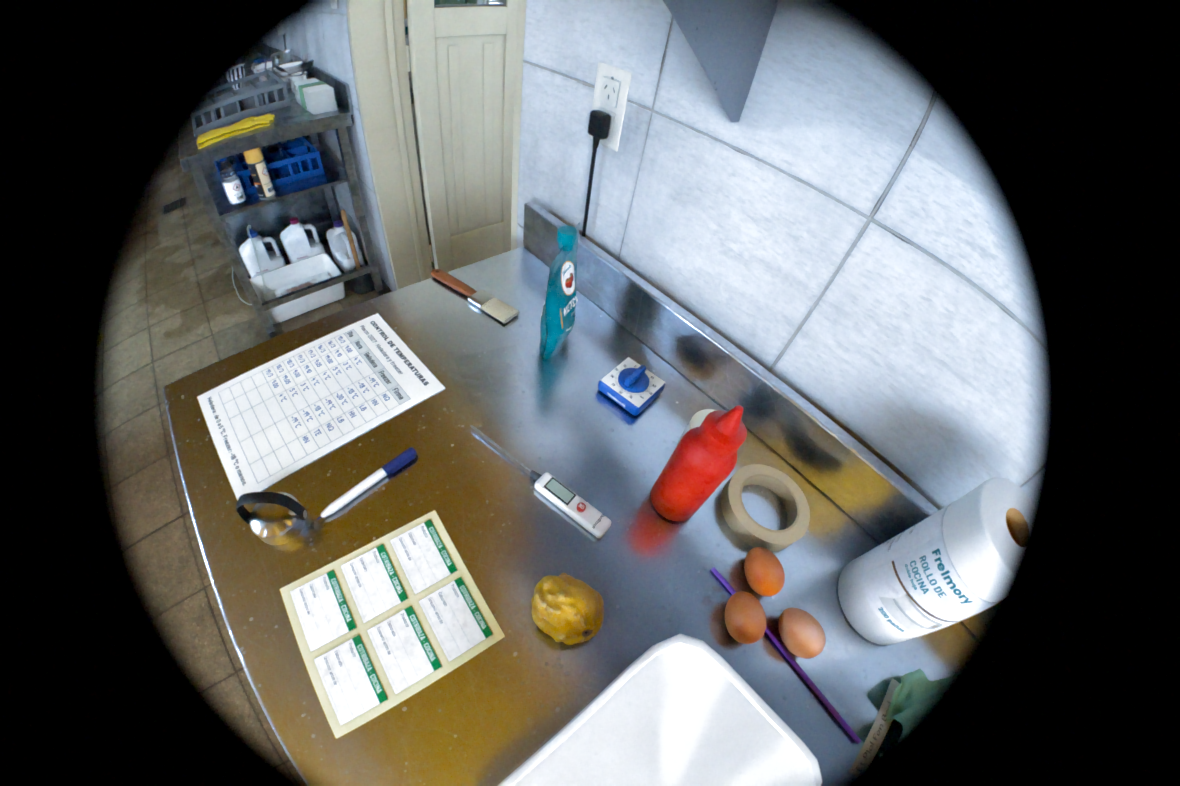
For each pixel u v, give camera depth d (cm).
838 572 49.0
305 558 43.0
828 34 34.7
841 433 51.1
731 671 32.1
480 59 144.9
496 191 192.5
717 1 32.3
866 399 50.9
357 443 52.9
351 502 47.8
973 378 39.6
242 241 194.7
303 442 51.8
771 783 26.8
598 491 52.7
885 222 40.3
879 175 38.5
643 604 44.6
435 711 35.9
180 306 186.1
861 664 42.0
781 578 43.9
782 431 57.1
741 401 60.5
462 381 61.4
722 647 42.4
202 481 46.5
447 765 33.2
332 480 49.2
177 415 51.5
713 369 61.9
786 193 47.1
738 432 39.5
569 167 72.9
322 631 38.6
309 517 46.0
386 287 210.2
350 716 34.3
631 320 70.9
